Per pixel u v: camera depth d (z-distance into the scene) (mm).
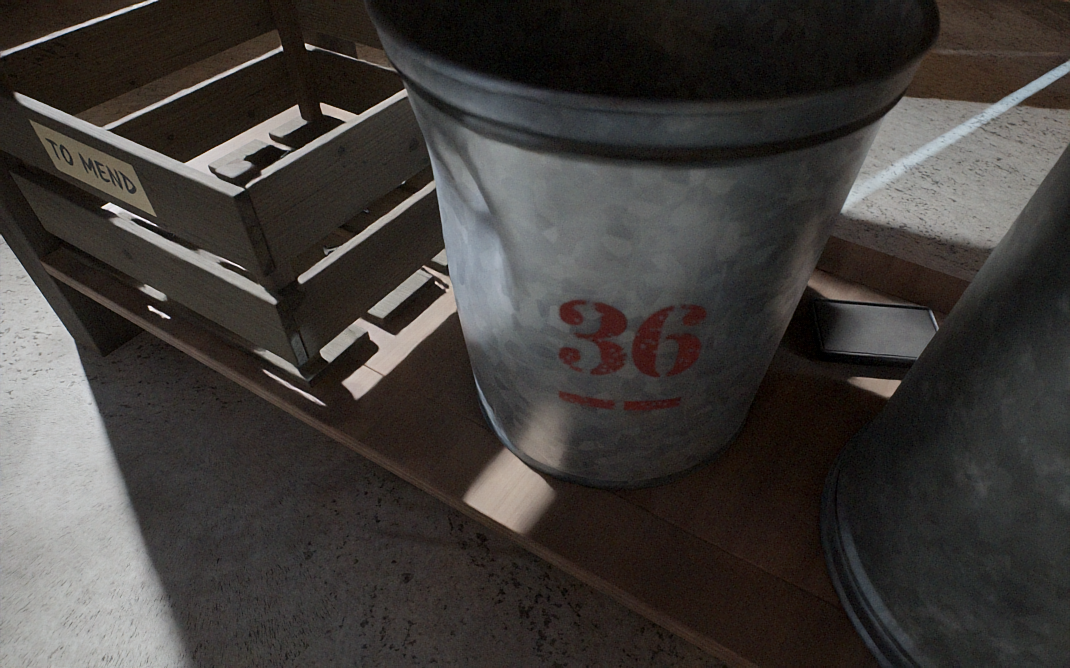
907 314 655
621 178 311
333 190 526
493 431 564
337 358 609
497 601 625
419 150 592
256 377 605
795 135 298
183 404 775
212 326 632
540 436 504
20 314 872
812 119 295
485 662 588
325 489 702
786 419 582
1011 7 1672
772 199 332
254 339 584
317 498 695
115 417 761
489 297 434
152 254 586
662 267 352
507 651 594
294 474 714
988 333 347
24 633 596
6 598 618
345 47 944
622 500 525
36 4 1593
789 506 524
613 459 500
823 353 619
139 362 818
